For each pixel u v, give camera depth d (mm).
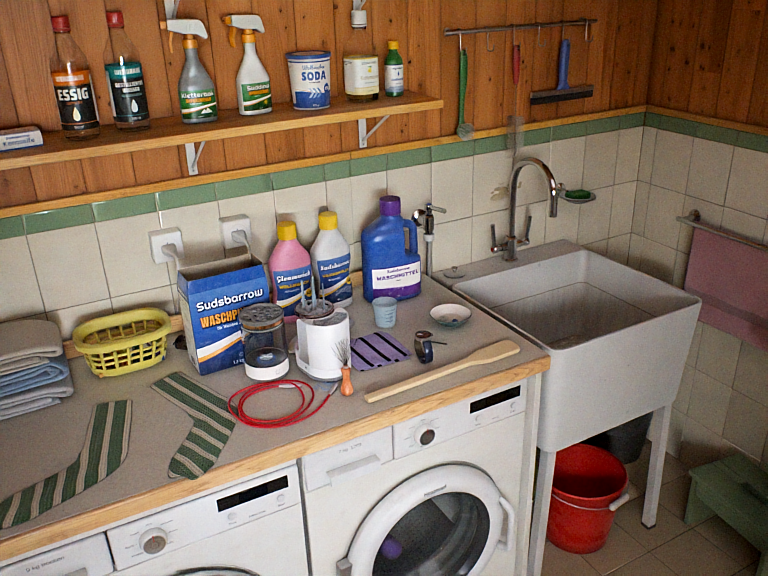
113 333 1723
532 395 1751
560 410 1873
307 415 1477
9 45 1491
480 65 2076
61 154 1405
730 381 2398
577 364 1826
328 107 1737
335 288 1903
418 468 1663
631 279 2230
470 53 2046
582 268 2399
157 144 1489
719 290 2270
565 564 2247
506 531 1918
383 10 1870
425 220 2089
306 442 1410
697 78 2255
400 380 1598
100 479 1312
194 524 1380
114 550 1313
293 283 1826
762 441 2337
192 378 1629
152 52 1633
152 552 1331
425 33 1954
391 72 1815
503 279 2249
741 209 2214
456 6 1970
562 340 2450
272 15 1735
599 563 2246
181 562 1403
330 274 1882
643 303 2204
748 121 2133
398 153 2039
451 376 1607
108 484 1303
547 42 2163
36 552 1239
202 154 1774
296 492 1477
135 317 1741
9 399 1496
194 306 1569
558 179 2374
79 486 1294
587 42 2237
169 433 1441
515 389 1723
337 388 1576
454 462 1729
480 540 1831
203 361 1628
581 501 2156
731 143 2193
